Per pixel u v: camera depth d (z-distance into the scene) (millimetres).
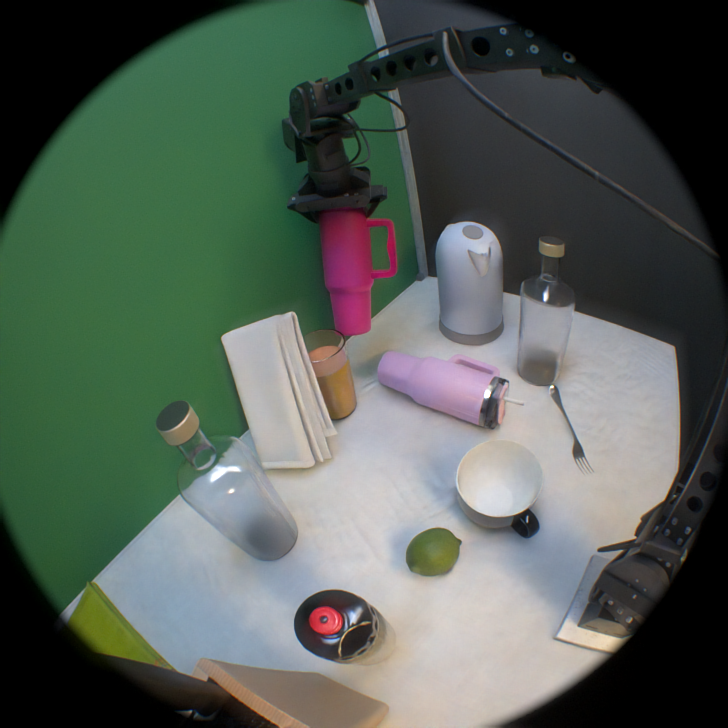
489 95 765
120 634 322
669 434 421
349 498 512
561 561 351
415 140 1048
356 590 396
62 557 360
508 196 984
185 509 538
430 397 568
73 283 333
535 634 284
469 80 762
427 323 818
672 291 732
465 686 256
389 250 568
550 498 429
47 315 311
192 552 468
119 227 363
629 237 763
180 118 358
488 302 662
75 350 361
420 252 941
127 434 459
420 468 529
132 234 383
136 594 402
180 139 376
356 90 275
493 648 289
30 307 285
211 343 549
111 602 380
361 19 487
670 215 600
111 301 390
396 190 801
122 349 424
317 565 434
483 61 145
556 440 501
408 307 887
